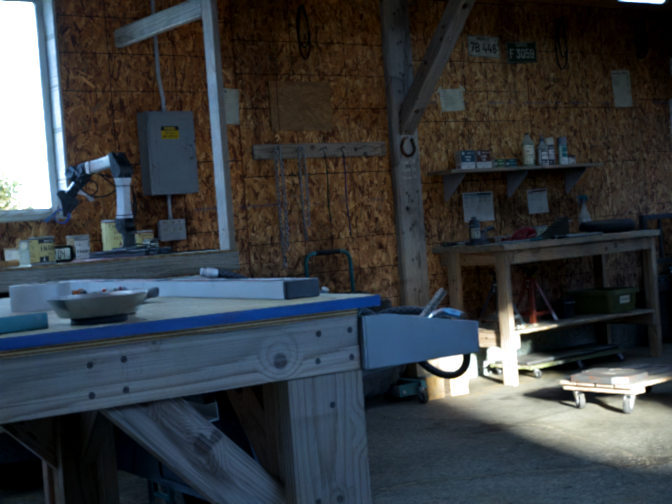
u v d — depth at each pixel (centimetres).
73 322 174.6
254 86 705.0
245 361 182.1
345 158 743.8
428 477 493.1
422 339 198.6
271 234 709.4
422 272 771.1
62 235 630.6
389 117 762.5
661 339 818.7
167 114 657.0
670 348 860.1
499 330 748.4
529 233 770.2
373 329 193.5
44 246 522.9
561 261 857.6
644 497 432.6
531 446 541.6
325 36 737.0
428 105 785.9
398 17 764.6
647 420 584.2
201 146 682.5
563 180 861.0
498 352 801.4
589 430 569.6
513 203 830.3
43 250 522.7
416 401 700.8
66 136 633.4
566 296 859.7
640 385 604.1
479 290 808.9
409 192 766.3
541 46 851.0
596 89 884.7
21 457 601.6
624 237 794.6
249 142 701.9
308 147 724.5
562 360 773.4
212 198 685.9
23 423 286.9
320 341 189.3
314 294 200.6
